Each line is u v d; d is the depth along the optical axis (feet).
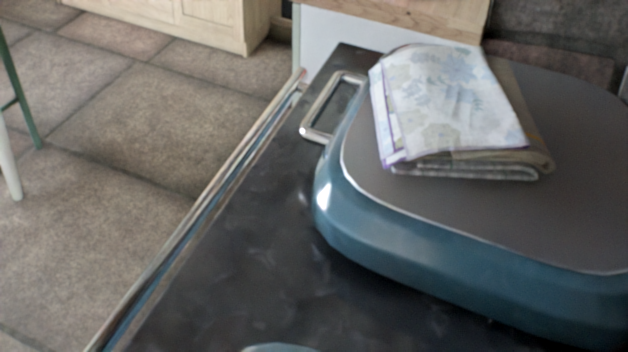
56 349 5.132
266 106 8.031
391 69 2.398
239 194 2.305
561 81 2.544
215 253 2.072
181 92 8.222
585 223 1.889
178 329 1.833
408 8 3.627
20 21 9.648
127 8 9.449
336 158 2.118
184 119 7.746
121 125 7.597
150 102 8.011
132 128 7.557
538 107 2.385
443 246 1.838
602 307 1.711
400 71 2.364
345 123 2.289
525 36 3.189
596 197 1.985
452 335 1.850
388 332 1.850
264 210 2.242
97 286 5.649
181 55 8.986
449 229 1.857
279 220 2.205
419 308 1.924
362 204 1.951
